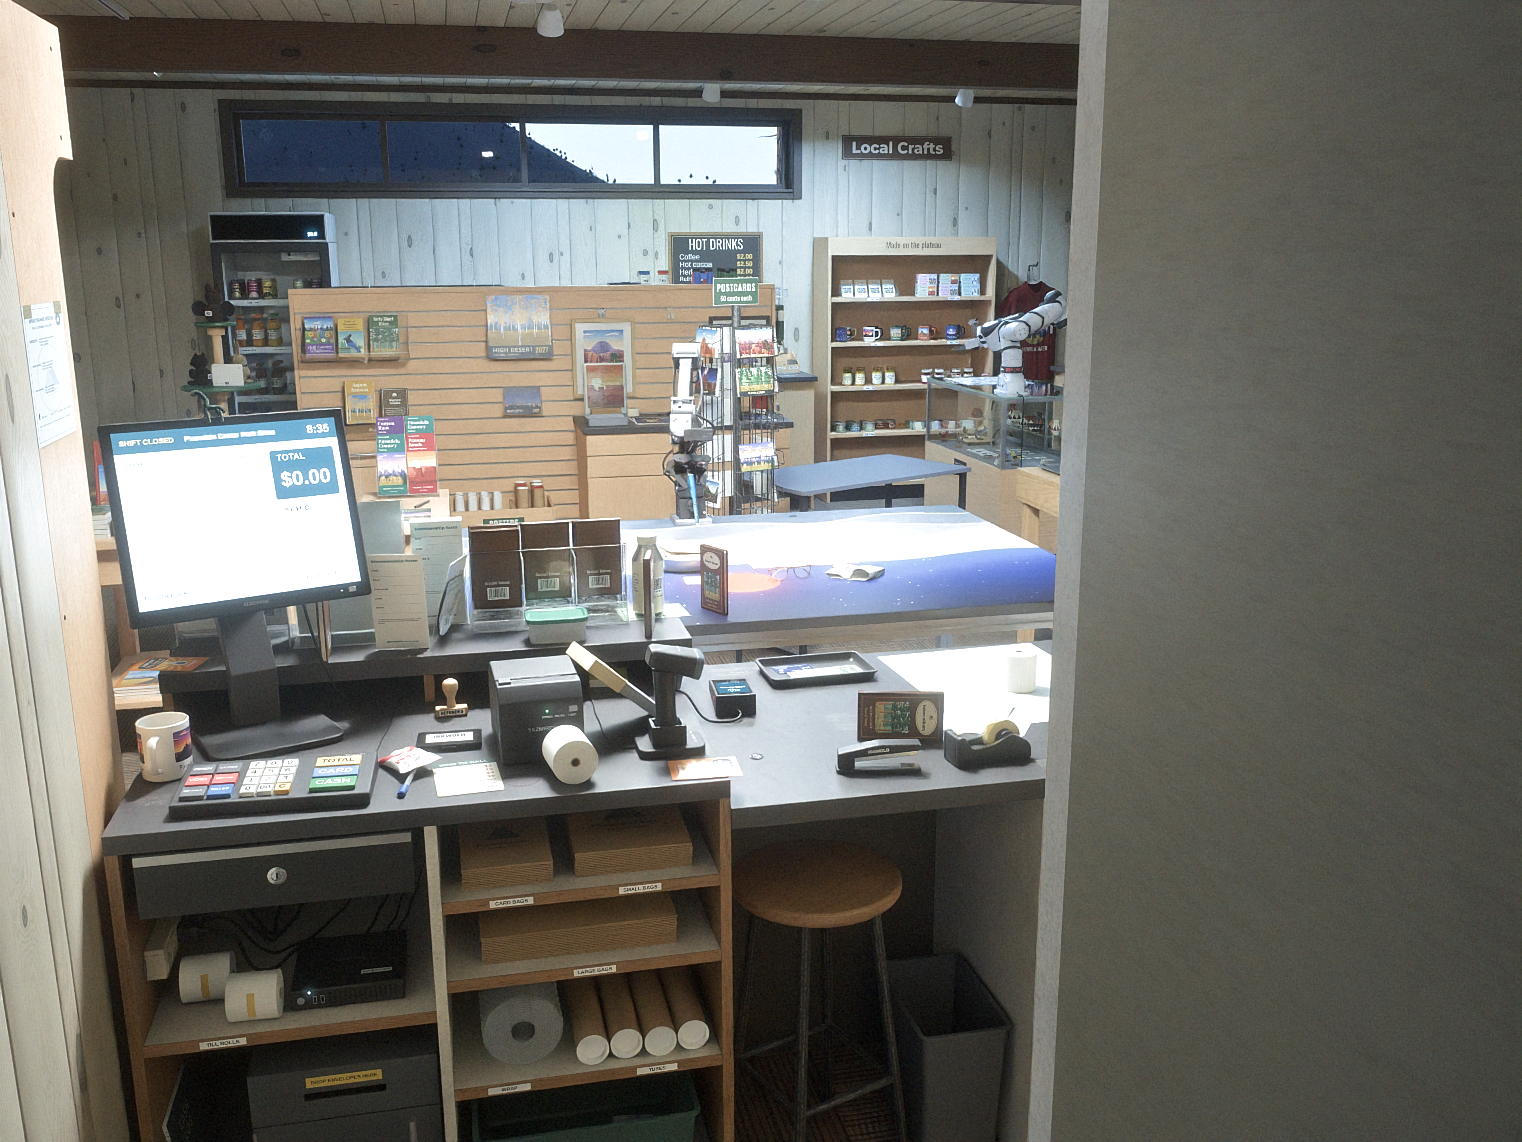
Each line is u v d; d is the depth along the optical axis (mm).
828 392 9295
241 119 8559
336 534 2455
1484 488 506
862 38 6773
